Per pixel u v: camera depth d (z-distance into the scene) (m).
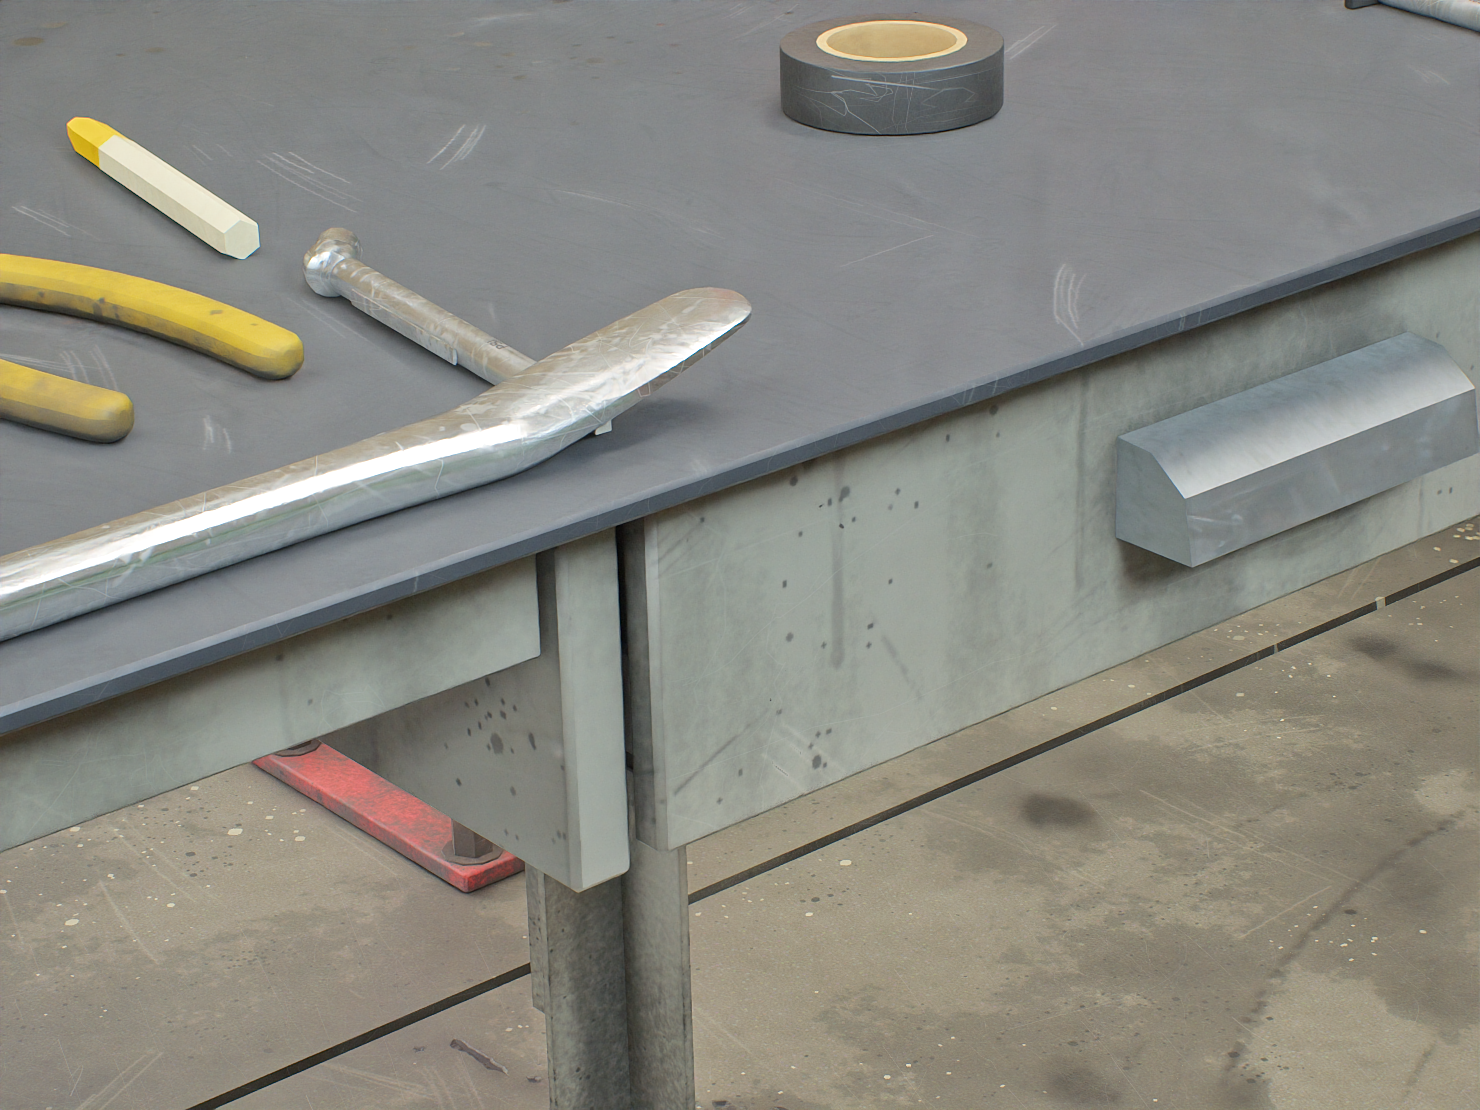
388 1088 2.217
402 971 2.350
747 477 0.772
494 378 0.808
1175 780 2.579
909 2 1.128
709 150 0.984
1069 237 0.906
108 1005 2.319
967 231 0.912
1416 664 2.751
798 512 0.831
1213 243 0.898
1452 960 2.332
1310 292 0.933
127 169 0.953
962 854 2.482
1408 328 0.965
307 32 1.111
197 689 0.748
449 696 0.852
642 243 0.909
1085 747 2.632
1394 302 0.958
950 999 2.300
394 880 2.467
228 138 1.005
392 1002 2.314
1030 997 2.300
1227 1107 2.174
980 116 1.001
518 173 0.968
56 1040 2.280
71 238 0.924
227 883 2.469
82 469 0.774
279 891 2.456
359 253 0.884
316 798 2.575
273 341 0.817
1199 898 2.416
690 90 1.040
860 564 0.851
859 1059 2.235
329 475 0.732
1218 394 0.920
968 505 0.870
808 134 0.996
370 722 0.885
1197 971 2.326
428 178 0.966
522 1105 2.195
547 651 0.812
